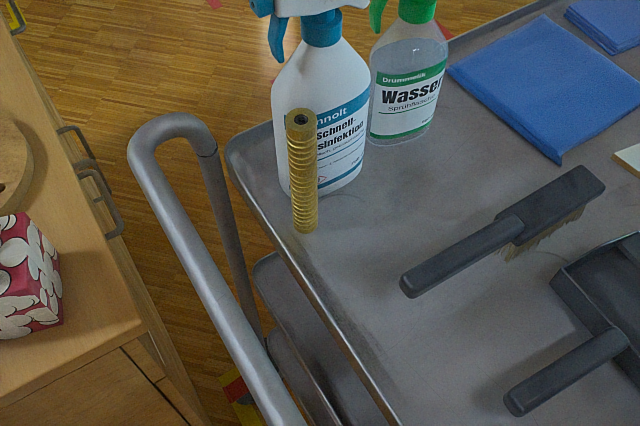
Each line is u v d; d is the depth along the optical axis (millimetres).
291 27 2061
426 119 631
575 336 526
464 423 484
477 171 631
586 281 554
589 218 597
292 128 452
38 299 542
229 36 2034
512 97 679
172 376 828
